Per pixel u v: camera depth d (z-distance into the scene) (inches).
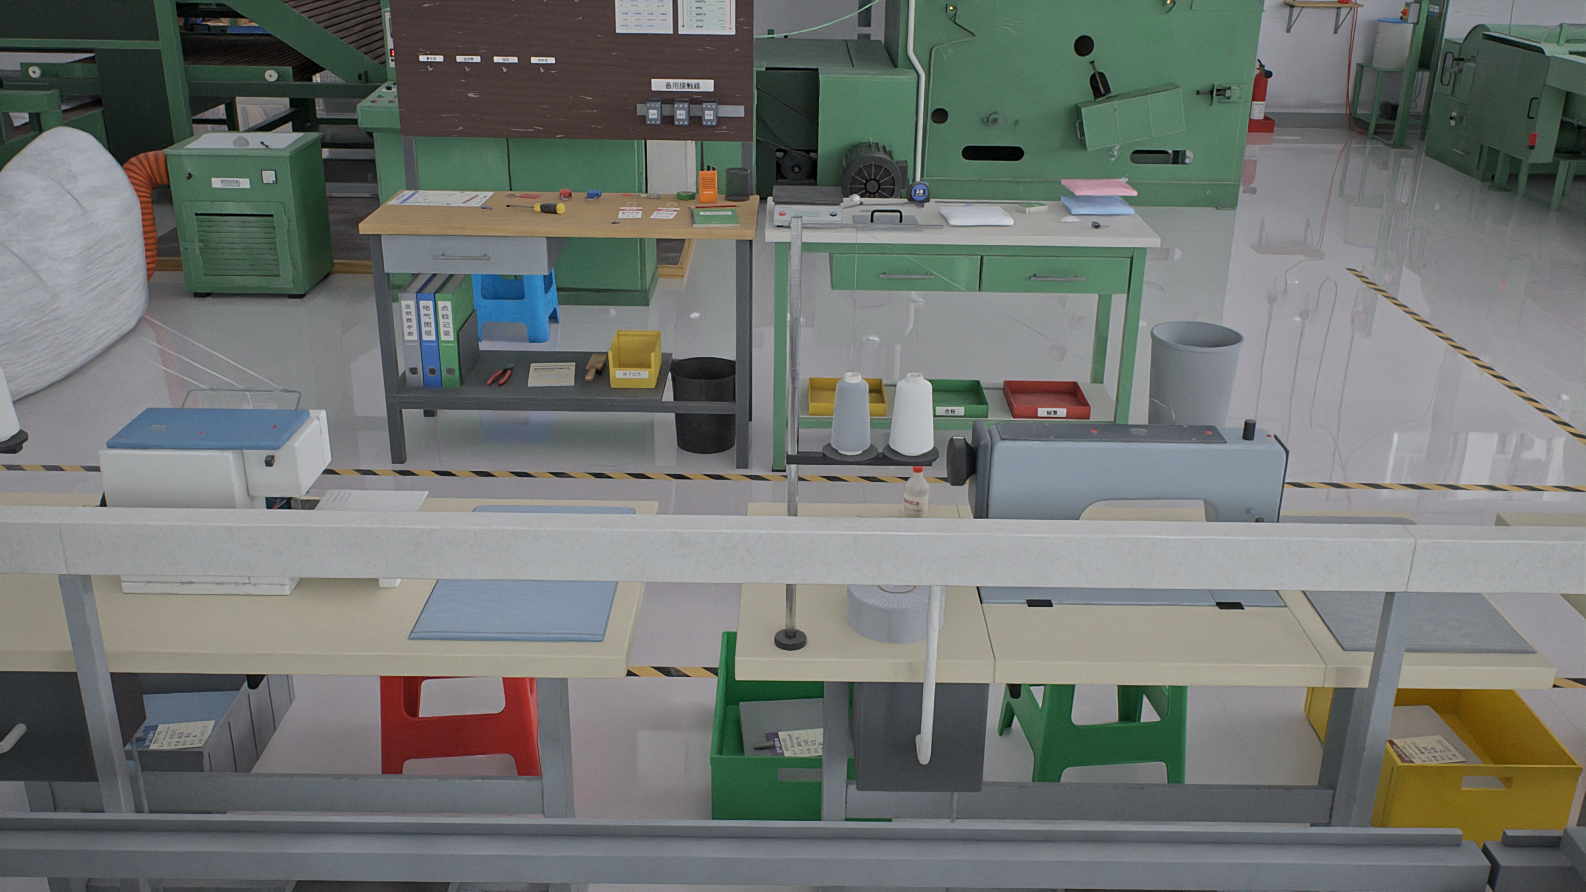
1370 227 316.08
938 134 325.94
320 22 320.86
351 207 307.46
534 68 182.56
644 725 128.86
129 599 87.09
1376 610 88.07
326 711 130.13
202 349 224.87
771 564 76.32
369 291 256.50
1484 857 63.80
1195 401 183.52
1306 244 300.58
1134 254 172.75
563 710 95.01
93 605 78.02
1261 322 247.78
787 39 370.58
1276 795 97.04
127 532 75.49
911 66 320.28
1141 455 86.97
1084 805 97.29
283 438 85.40
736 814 112.87
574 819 64.24
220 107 441.18
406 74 182.79
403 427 183.05
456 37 181.10
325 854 62.88
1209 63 320.26
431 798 96.89
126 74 304.58
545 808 96.99
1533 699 135.41
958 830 64.14
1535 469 188.14
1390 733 126.07
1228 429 89.20
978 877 63.46
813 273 272.77
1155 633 85.27
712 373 192.75
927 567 76.42
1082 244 171.06
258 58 327.91
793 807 112.64
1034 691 135.28
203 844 63.18
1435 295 265.58
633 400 180.37
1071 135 326.13
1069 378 218.80
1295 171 374.29
